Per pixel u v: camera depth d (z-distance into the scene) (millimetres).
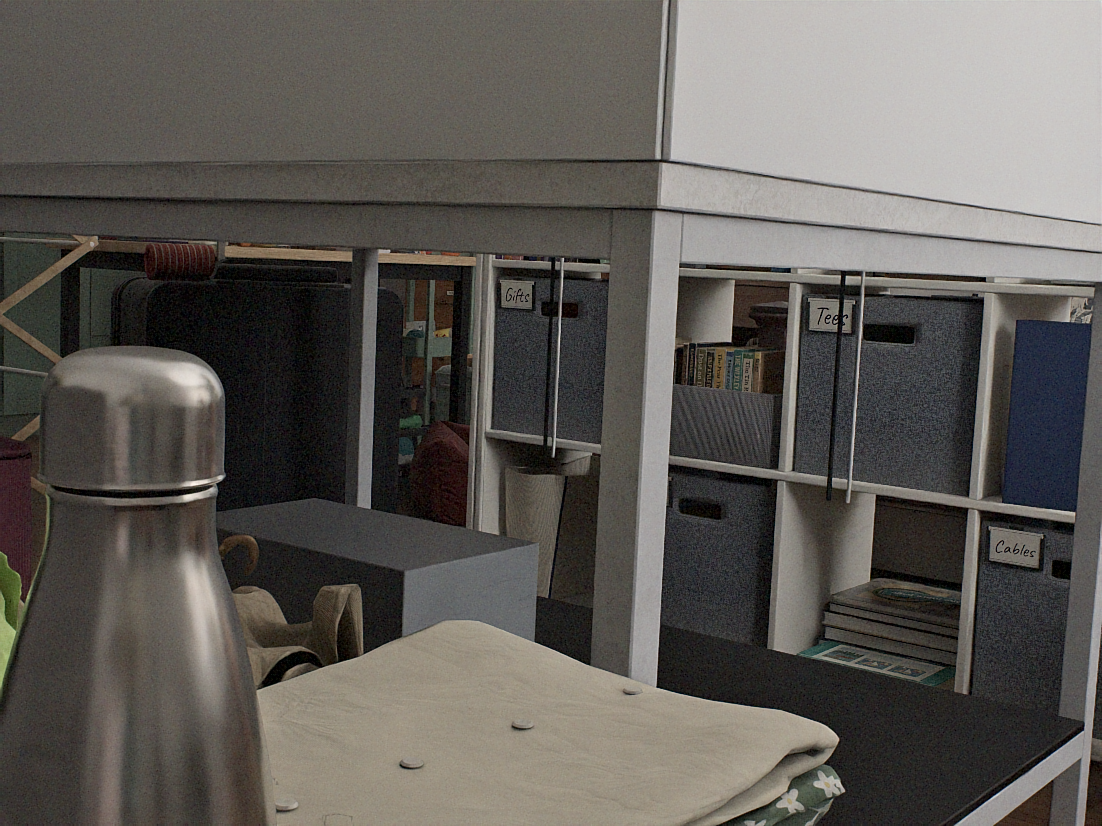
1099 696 2227
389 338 2565
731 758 599
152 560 312
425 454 3936
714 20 876
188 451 313
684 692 1743
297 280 2476
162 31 1128
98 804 302
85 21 1189
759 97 928
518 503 2957
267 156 1062
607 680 726
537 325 2864
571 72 887
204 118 1103
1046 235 1399
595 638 920
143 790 305
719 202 914
